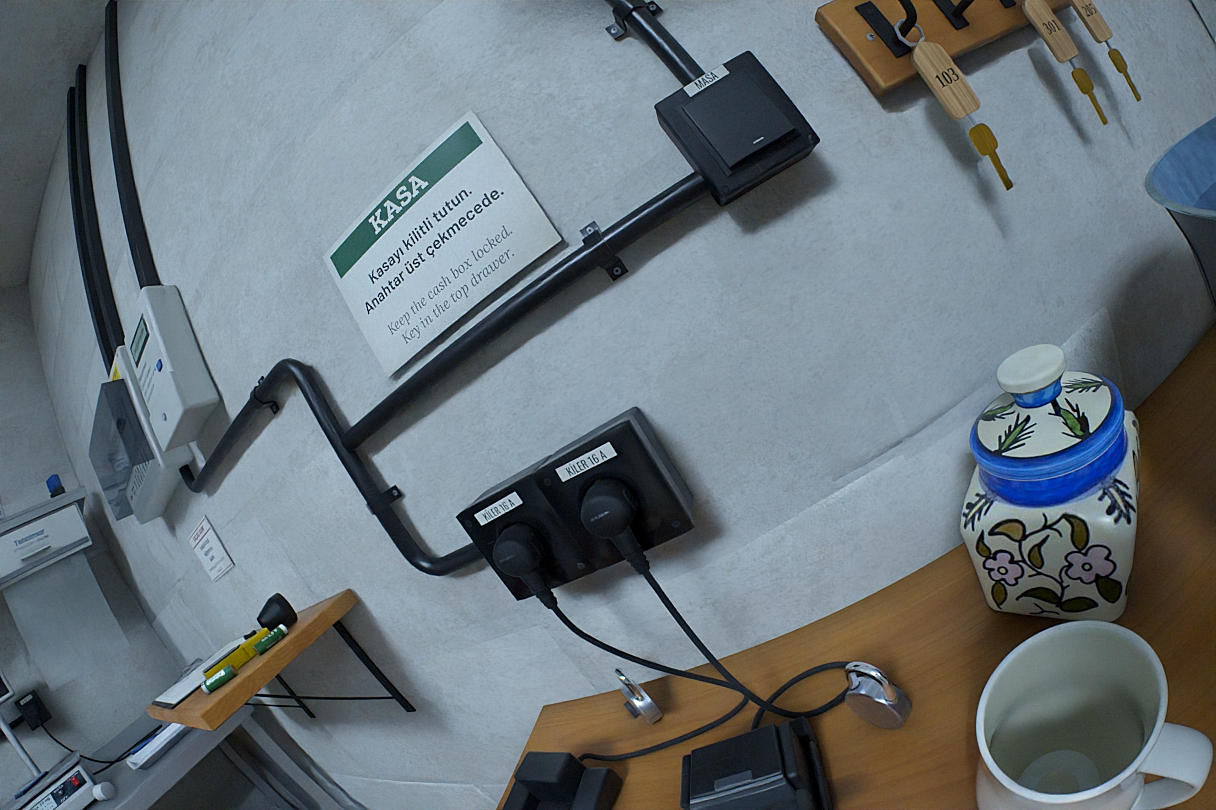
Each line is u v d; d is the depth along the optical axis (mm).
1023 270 246
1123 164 180
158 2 402
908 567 324
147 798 361
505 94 321
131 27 435
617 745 340
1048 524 160
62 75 463
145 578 805
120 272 539
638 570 298
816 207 287
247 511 536
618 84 299
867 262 286
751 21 260
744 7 257
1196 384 159
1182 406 167
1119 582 122
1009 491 187
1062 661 105
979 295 264
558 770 284
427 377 367
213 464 498
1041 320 249
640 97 298
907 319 286
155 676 835
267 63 370
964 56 215
